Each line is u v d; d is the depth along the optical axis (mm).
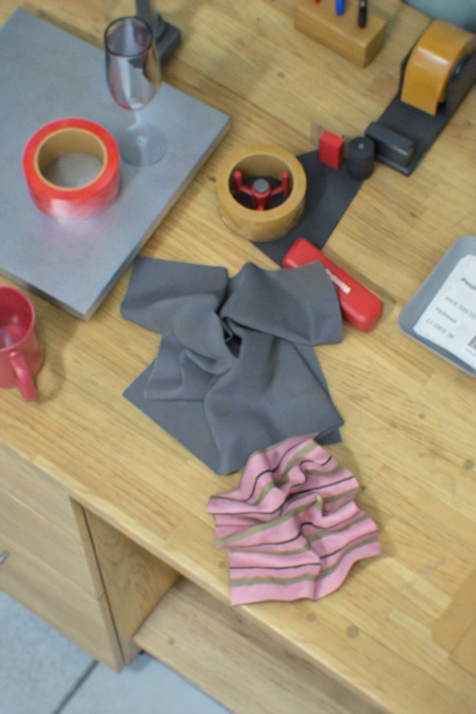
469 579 2092
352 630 2073
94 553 2439
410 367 2204
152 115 2295
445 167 2316
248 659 2776
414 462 2154
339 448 2164
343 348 2217
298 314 2223
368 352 2214
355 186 2305
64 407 2195
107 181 2202
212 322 2157
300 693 2753
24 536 2537
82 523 2333
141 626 2802
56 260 2215
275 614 2083
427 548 2111
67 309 2203
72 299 2193
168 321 2223
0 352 2122
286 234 2277
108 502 2144
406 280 2252
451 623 2072
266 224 2239
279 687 2758
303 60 2387
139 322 2223
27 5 2434
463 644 2061
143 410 2189
